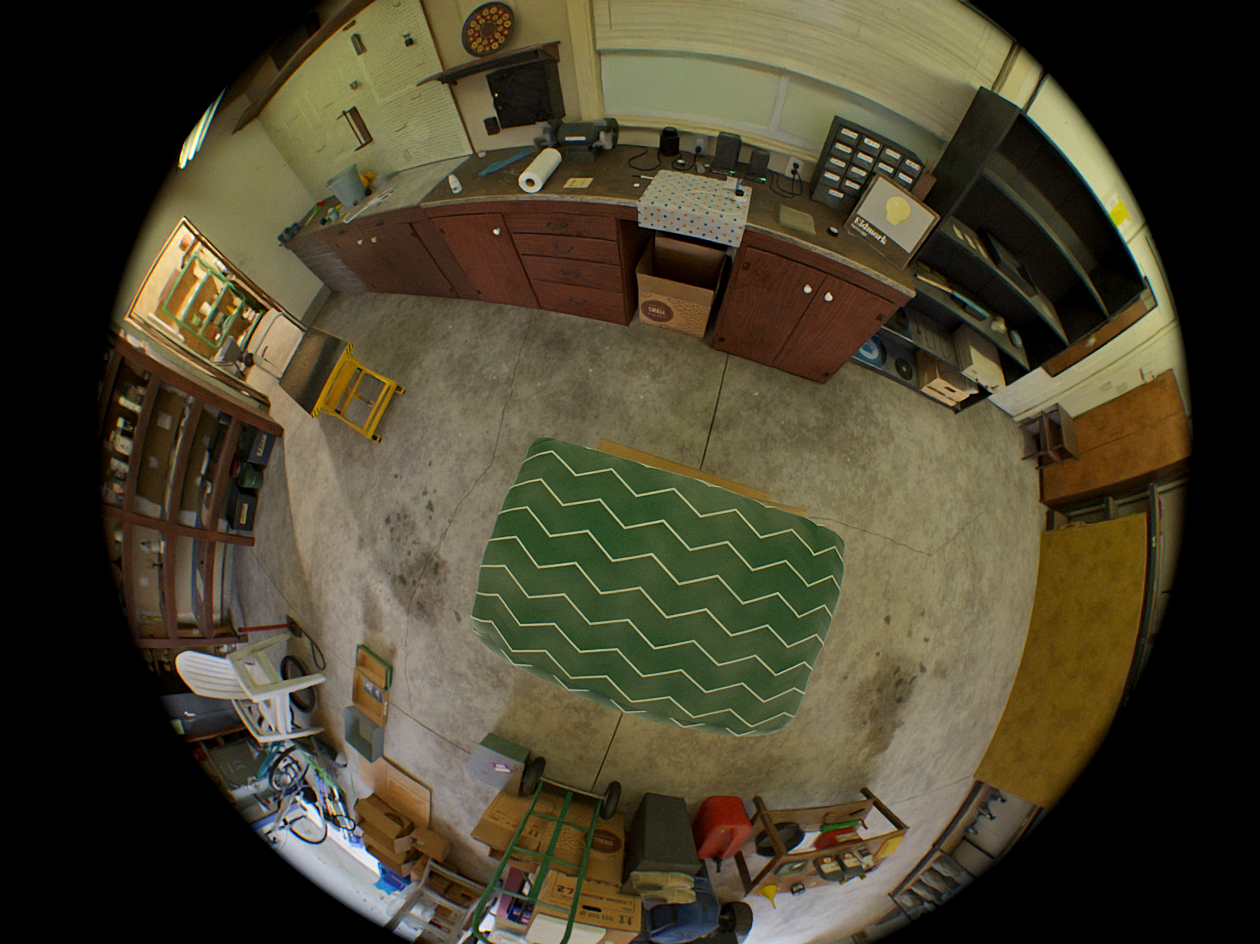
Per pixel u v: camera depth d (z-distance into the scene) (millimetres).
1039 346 892
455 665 1337
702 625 247
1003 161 402
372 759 955
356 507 1591
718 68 739
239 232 840
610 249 1310
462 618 1423
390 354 1921
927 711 1121
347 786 846
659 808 974
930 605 1362
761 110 889
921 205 731
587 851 659
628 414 1741
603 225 1179
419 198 1162
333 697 1154
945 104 394
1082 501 1037
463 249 1474
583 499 287
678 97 935
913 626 1335
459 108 973
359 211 1234
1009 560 1372
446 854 717
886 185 781
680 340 1874
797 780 1082
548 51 654
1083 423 1017
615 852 703
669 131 1014
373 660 1247
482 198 1097
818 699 1258
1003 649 1151
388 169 1335
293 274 1673
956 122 433
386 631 1367
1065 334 667
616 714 1282
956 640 1259
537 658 246
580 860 603
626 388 1786
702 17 484
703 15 474
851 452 1662
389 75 603
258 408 1710
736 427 1713
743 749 1190
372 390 1837
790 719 225
